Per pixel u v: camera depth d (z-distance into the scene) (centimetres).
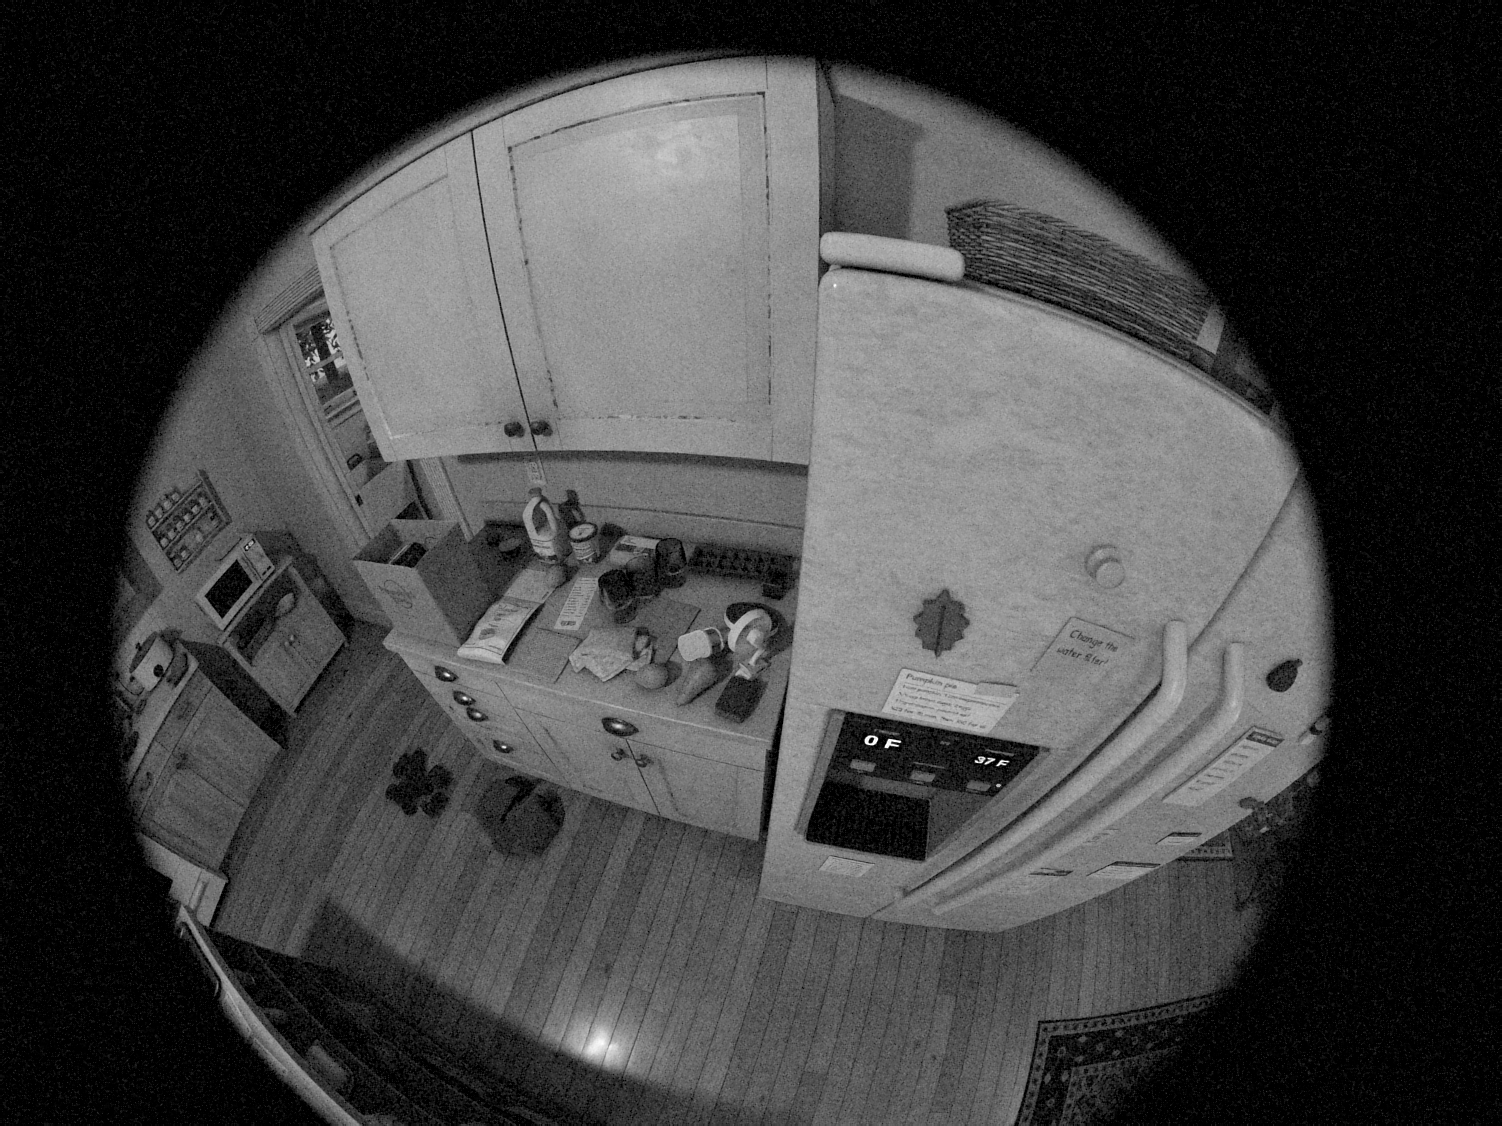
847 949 140.2
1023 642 34.8
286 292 81.5
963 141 39.8
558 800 182.9
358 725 208.6
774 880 119.3
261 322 90.9
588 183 45.4
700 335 65.8
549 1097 103.7
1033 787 51.2
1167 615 26.9
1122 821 52.2
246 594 163.8
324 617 223.6
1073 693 37.1
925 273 18.3
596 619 121.3
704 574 130.9
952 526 29.4
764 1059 115.8
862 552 33.6
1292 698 24.3
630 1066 114.4
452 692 135.8
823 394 25.4
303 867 152.4
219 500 151.6
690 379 72.7
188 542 136.1
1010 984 121.4
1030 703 40.0
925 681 41.9
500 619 117.9
